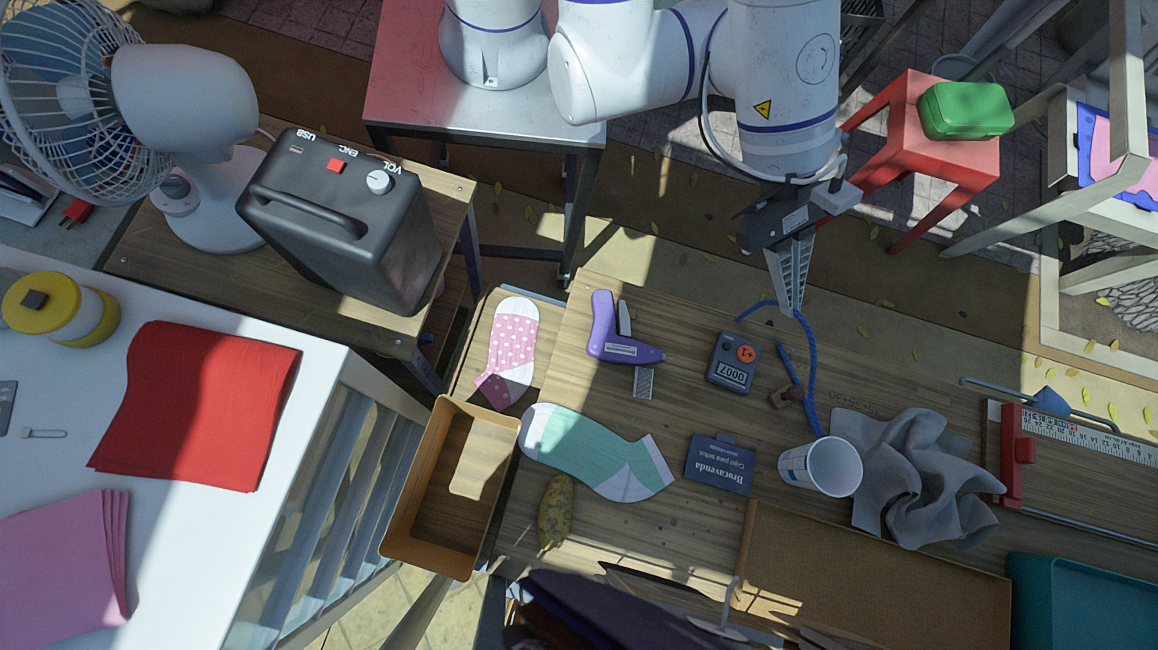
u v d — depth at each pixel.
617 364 0.832
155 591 0.483
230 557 0.498
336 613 0.858
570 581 0.313
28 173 0.759
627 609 0.276
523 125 0.920
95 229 0.756
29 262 0.551
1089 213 1.424
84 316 0.504
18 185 0.714
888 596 0.778
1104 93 1.545
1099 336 1.803
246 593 0.498
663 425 0.813
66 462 0.504
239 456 0.517
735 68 0.531
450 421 0.891
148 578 0.485
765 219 0.600
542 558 0.740
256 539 0.504
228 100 0.532
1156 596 0.826
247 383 0.520
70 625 0.453
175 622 0.478
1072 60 1.952
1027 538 0.831
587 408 0.807
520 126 0.919
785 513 0.795
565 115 0.603
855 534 0.798
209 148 0.563
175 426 0.517
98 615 0.458
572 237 1.295
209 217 0.709
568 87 0.563
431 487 0.861
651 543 0.763
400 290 0.636
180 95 0.512
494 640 0.455
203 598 0.486
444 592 1.084
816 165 0.553
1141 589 0.825
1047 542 0.833
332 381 0.553
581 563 0.745
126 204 0.581
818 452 0.792
